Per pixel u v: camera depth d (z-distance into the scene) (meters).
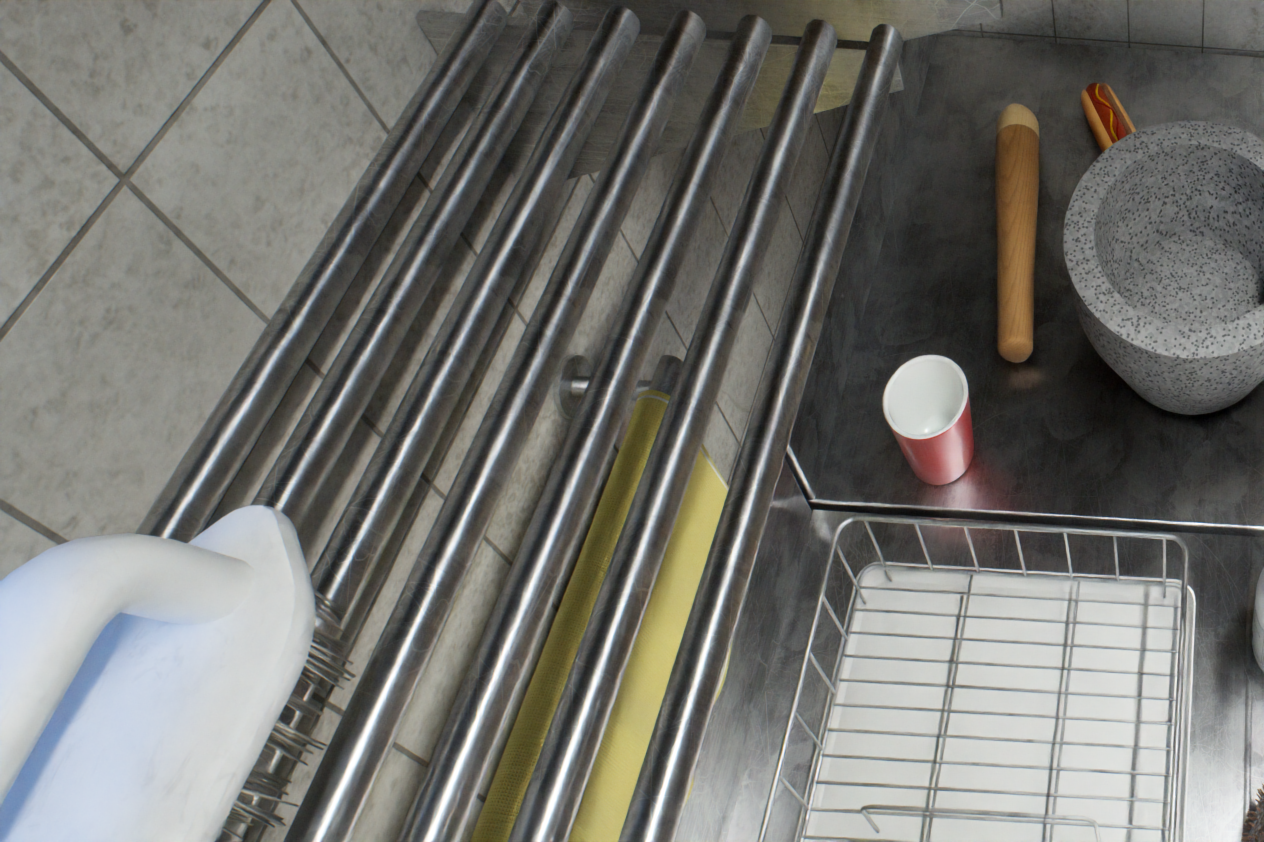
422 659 0.345
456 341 0.404
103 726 0.288
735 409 0.892
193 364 0.413
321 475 0.379
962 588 0.947
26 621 0.255
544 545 0.362
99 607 0.267
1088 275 0.958
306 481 0.374
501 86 0.475
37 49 0.354
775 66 0.533
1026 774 0.864
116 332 0.384
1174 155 1.061
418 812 0.314
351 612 0.357
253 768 0.304
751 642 0.860
